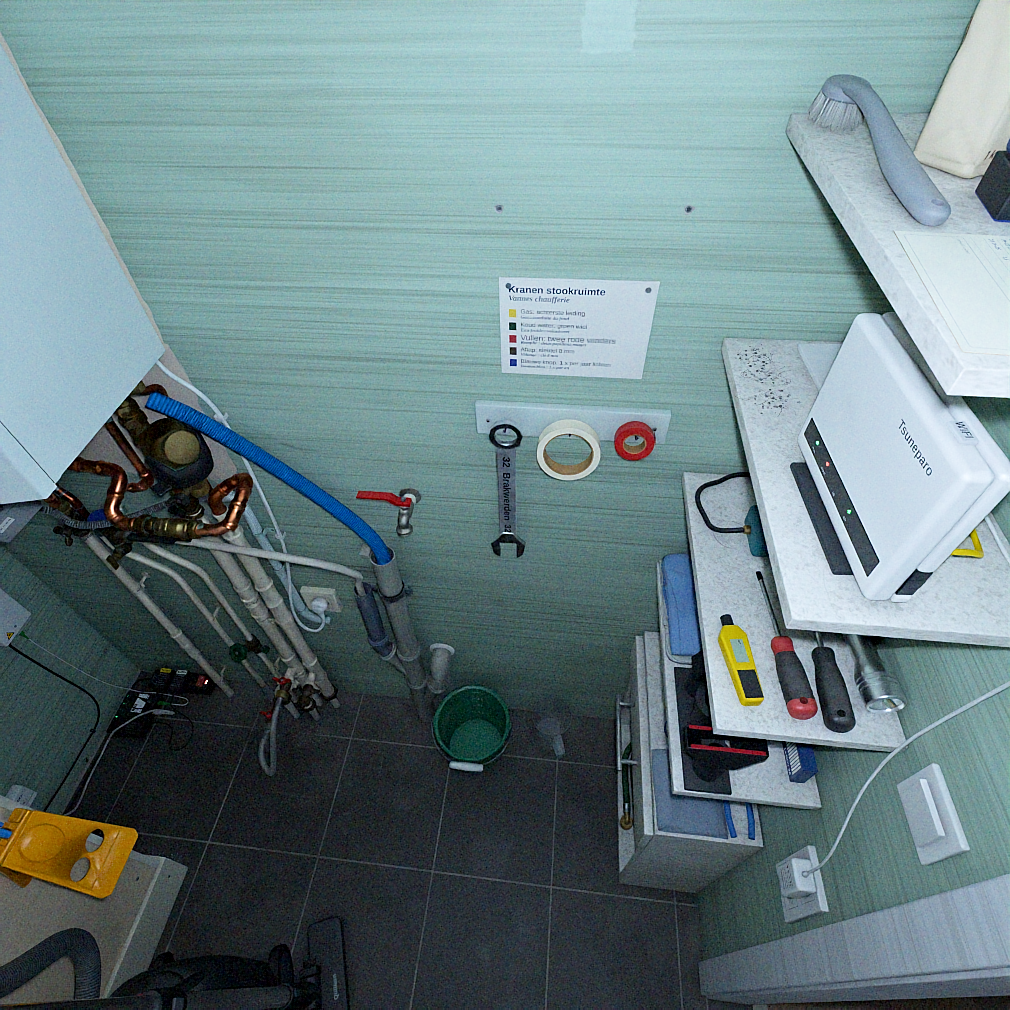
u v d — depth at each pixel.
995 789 0.549
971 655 0.591
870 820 0.750
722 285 0.733
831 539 0.547
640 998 1.370
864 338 0.504
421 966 1.421
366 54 0.594
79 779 1.724
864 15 0.529
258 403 0.976
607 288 0.750
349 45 0.590
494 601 1.364
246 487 1.063
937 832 0.596
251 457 1.024
